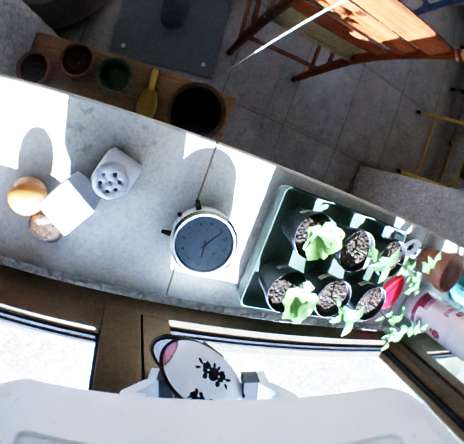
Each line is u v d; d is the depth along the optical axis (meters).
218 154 0.406
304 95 1.355
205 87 0.739
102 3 0.933
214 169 0.411
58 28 0.977
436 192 1.073
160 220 0.411
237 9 1.150
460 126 1.678
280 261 0.469
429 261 0.388
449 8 1.422
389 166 1.621
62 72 0.687
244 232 0.453
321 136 1.443
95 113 0.346
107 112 0.350
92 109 0.343
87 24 1.008
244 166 0.422
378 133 1.534
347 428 0.097
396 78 1.464
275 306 0.434
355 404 0.114
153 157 0.383
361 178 1.530
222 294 0.476
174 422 0.100
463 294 0.632
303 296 0.415
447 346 0.494
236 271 0.470
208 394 0.141
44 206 0.274
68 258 0.389
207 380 0.144
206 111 0.789
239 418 0.106
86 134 0.350
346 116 1.451
